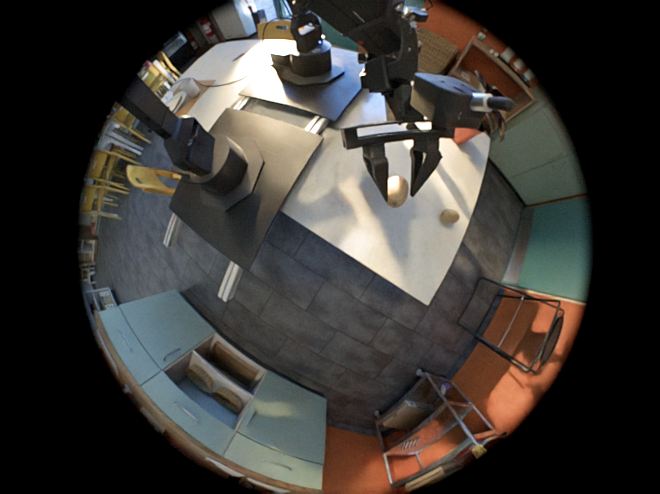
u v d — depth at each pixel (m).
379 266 0.361
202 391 0.681
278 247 1.111
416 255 0.362
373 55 0.109
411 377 1.085
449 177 0.366
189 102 0.375
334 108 0.333
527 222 0.984
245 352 1.069
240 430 0.427
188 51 0.988
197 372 0.646
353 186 0.365
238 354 0.984
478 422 0.460
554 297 0.484
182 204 0.328
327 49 0.255
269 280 1.106
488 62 0.473
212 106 0.373
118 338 0.292
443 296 1.103
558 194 0.580
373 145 0.153
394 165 0.367
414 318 1.099
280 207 0.330
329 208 0.364
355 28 0.070
